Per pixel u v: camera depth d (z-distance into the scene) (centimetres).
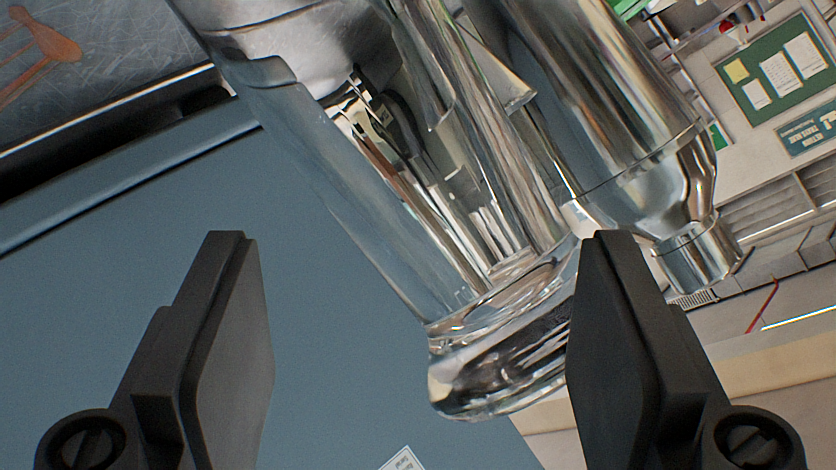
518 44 35.4
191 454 7.9
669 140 33.8
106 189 26.3
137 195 26.8
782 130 500.7
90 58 21.9
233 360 9.3
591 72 34.1
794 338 349.0
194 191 28.2
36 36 18.4
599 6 35.0
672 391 7.5
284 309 28.5
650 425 7.9
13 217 23.9
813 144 487.3
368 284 30.9
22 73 19.7
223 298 9.2
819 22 442.9
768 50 478.9
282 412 26.9
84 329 24.1
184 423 7.7
